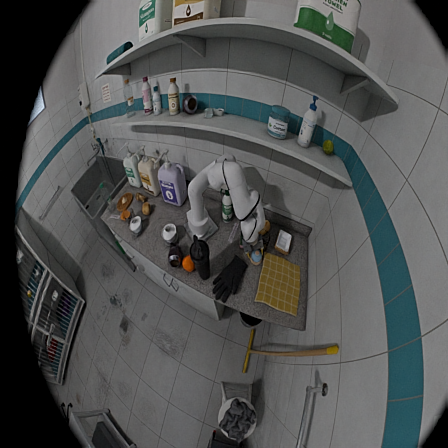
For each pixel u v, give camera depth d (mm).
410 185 202
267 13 314
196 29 265
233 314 1465
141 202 914
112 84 535
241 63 483
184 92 609
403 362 120
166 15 244
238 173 504
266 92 548
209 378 1065
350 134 528
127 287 1299
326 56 295
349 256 465
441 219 100
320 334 512
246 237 658
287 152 515
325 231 738
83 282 1034
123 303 1183
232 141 751
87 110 624
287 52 410
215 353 1213
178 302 1405
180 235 836
